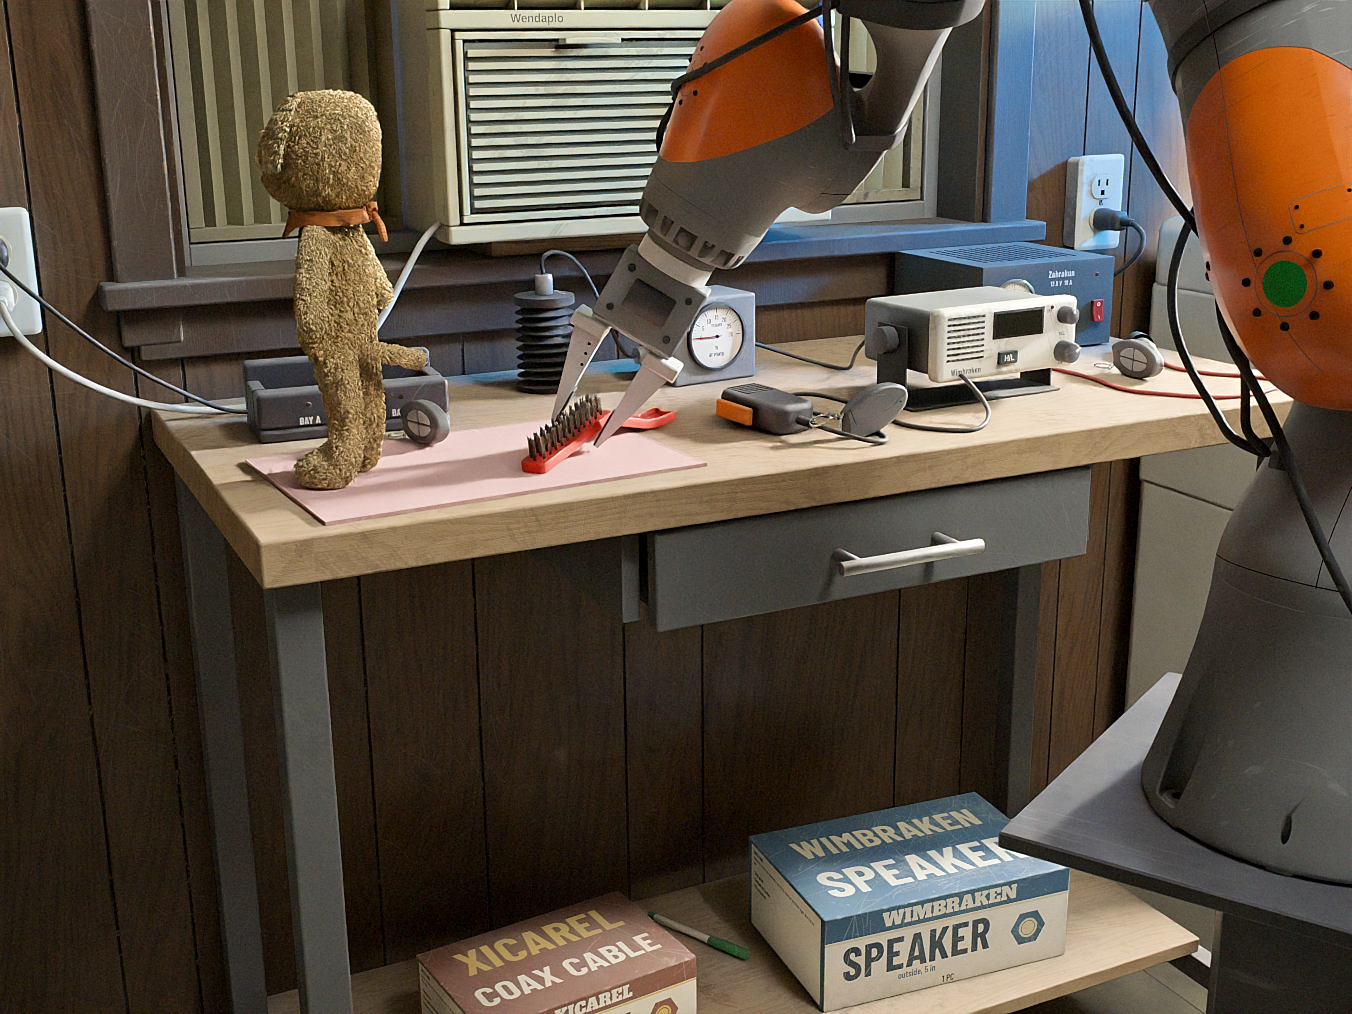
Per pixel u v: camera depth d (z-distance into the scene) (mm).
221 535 1545
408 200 1696
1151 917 1864
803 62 1190
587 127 1609
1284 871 974
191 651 1632
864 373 1670
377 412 1270
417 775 1780
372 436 1273
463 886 1842
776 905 1777
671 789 1937
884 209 1965
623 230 1655
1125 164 2011
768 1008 1696
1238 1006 1090
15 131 1442
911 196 1984
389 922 1810
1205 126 943
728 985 1738
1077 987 1750
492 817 1836
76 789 1614
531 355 1586
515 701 1812
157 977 1702
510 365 1710
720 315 1616
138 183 1486
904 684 2058
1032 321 1503
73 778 1610
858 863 1771
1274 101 903
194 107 1601
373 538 1155
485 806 1830
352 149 1170
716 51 1203
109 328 1520
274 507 1204
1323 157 877
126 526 1572
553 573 1794
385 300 1293
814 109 1201
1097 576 2161
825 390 1591
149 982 1700
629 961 1622
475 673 1781
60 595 1560
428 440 1362
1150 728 1185
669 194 1239
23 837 1602
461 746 1796
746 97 1192
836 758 2039
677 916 1876
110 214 1483
